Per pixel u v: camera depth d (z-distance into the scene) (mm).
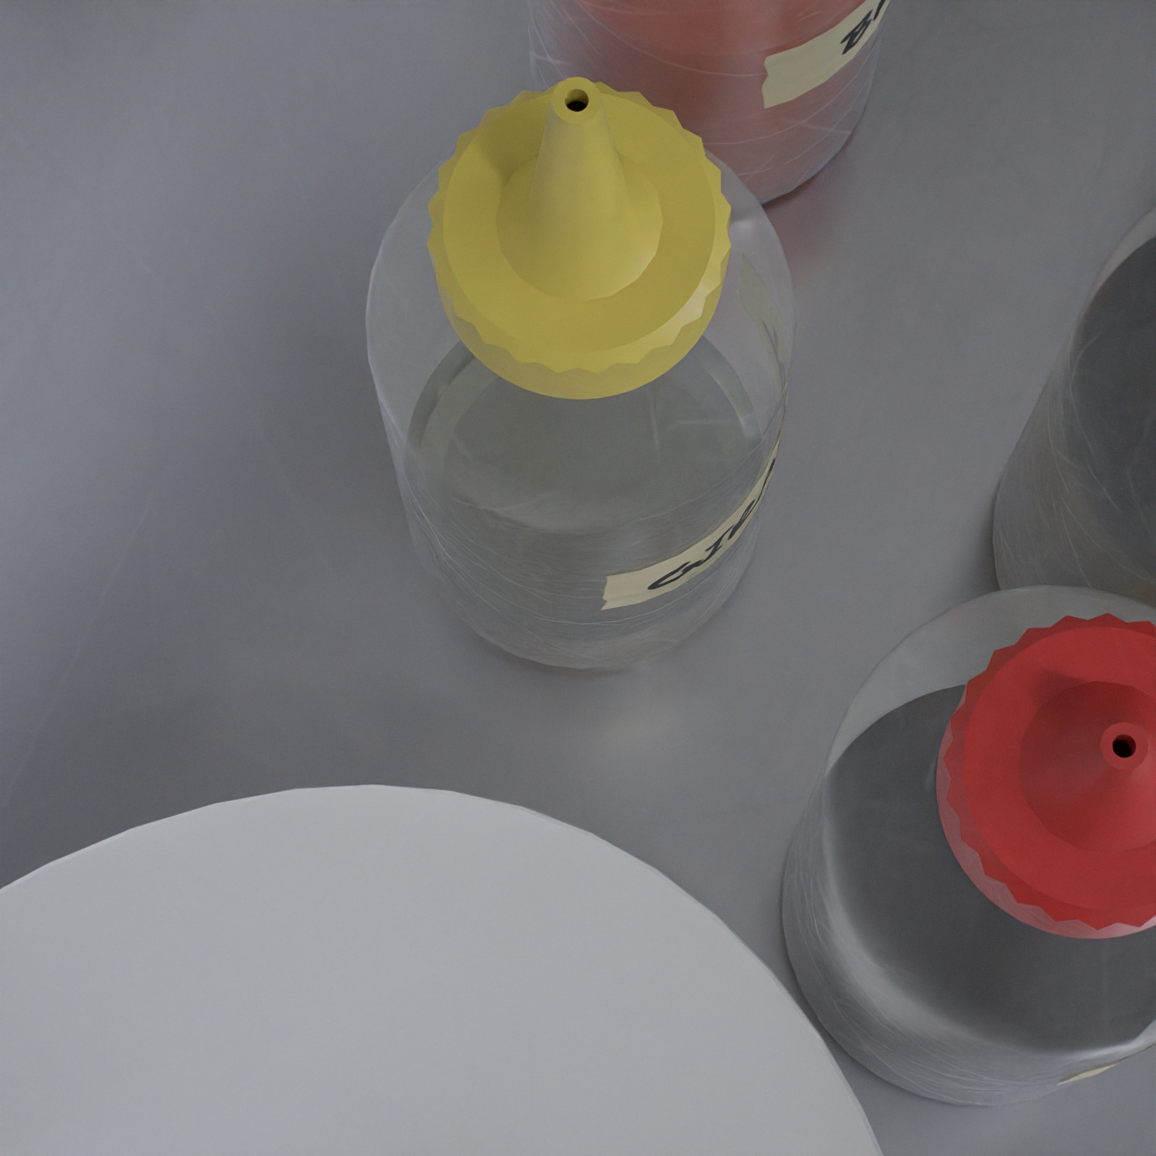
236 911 534
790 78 542
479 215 443
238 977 533
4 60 612
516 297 440
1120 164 608
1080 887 422
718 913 575
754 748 582
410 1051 532
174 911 534
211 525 591
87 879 533
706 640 586
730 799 579
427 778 580
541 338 439
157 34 613
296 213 605
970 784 425
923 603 588
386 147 608
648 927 532
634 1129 528
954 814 428
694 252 442
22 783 580
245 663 585
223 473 593
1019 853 423
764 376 598
